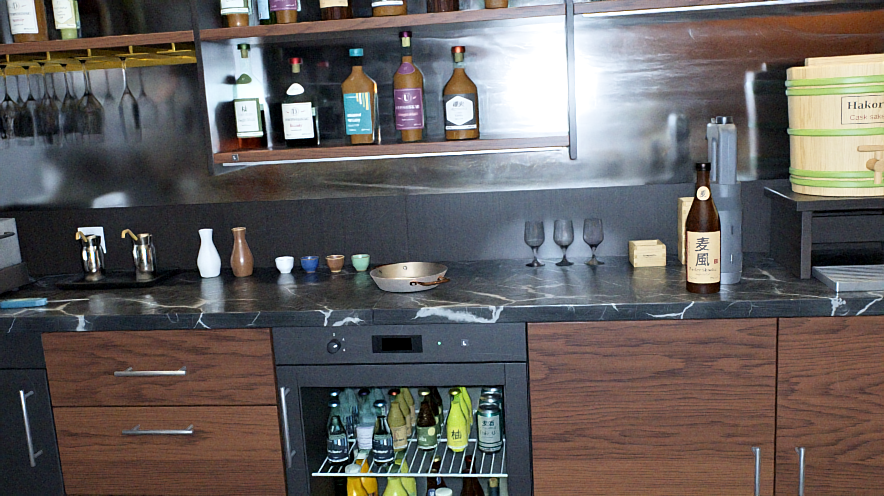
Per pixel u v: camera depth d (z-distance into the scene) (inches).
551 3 87.35
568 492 76.07
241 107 86.68
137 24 93.52
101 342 79.24
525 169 91.07
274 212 95.90
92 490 82.54
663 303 71.18
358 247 95.42
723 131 72.96
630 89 88.01
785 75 85.76
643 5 77.84
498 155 91.16
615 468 75.04
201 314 76.91
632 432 74.17
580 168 90.29
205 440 79.84
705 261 72.42
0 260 88.50
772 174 87.83
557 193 91.29
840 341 70.26
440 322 74.08
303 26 82.31
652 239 90.93
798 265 76.85
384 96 91.51
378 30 83.94
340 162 93.59
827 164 75.51
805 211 75.20
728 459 73.52
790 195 78.15
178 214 97.47
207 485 80.76
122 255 99.40
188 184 96.42
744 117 87.08
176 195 96.88
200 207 96.95
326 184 94.30
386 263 95.04
